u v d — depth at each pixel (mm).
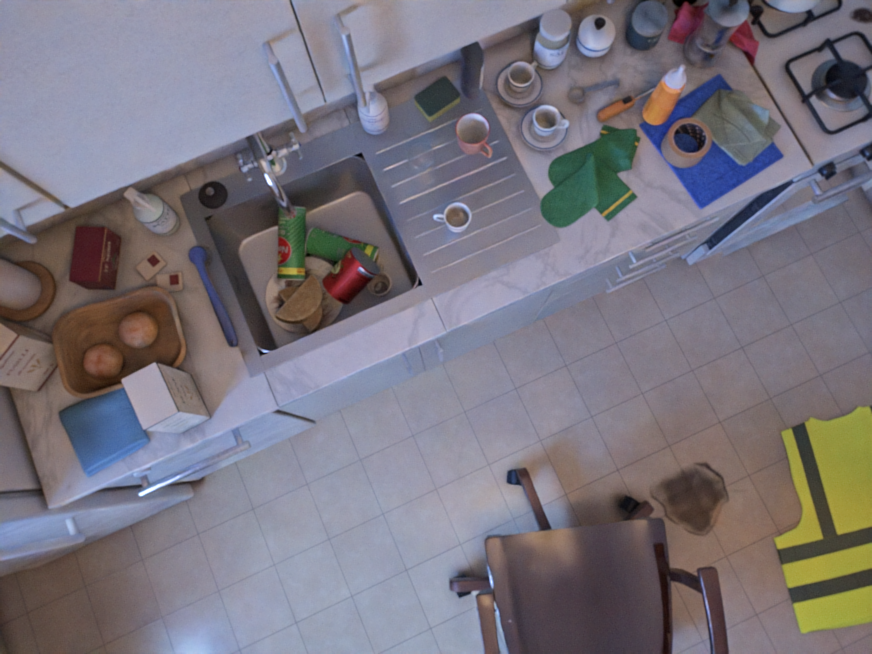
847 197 2298
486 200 1560
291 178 1575
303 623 2227
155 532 2289
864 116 1591
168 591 2251
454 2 909
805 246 2469
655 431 2341
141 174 967
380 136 1594
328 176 1625
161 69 792
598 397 2366
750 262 2459
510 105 1609
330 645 2213
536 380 2380
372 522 2288
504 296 1516
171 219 1510
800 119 1608
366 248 1652
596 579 1848
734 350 2395
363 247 1653
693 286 2443
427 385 2380
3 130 776
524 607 1837
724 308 2426
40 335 1451
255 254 1718
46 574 2266
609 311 2427
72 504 1549
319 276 1699
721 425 2343
